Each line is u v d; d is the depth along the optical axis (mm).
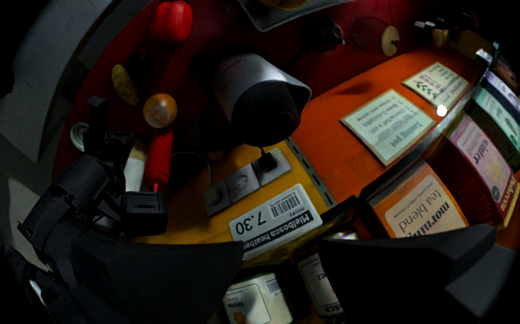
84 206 81
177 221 462
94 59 450
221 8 201
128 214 104
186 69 280
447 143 91
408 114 275
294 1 182
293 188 113
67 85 515
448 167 99
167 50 233
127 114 291
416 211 87
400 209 95
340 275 52
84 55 390
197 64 251
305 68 364
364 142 308
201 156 472
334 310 84
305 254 120
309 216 98
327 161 338
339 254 55
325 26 241
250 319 103
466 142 73
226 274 65
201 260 50
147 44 204
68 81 503
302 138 398
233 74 216
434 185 85
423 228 78
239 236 113
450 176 99
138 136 347
